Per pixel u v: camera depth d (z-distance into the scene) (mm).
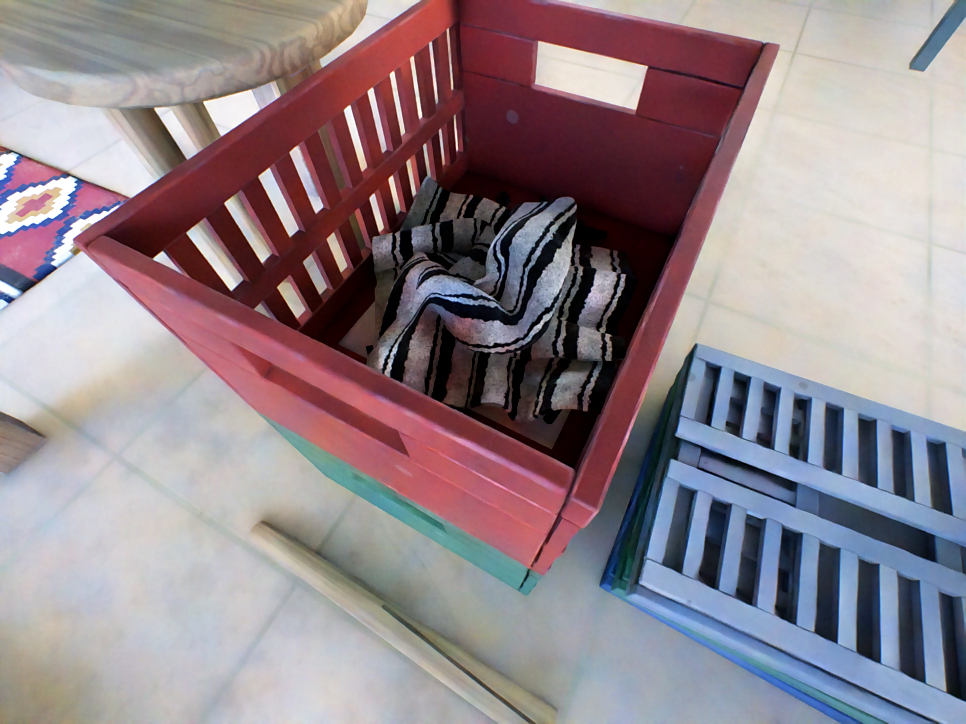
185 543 556
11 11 369
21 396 671
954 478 440
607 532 557
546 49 1245
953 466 447
